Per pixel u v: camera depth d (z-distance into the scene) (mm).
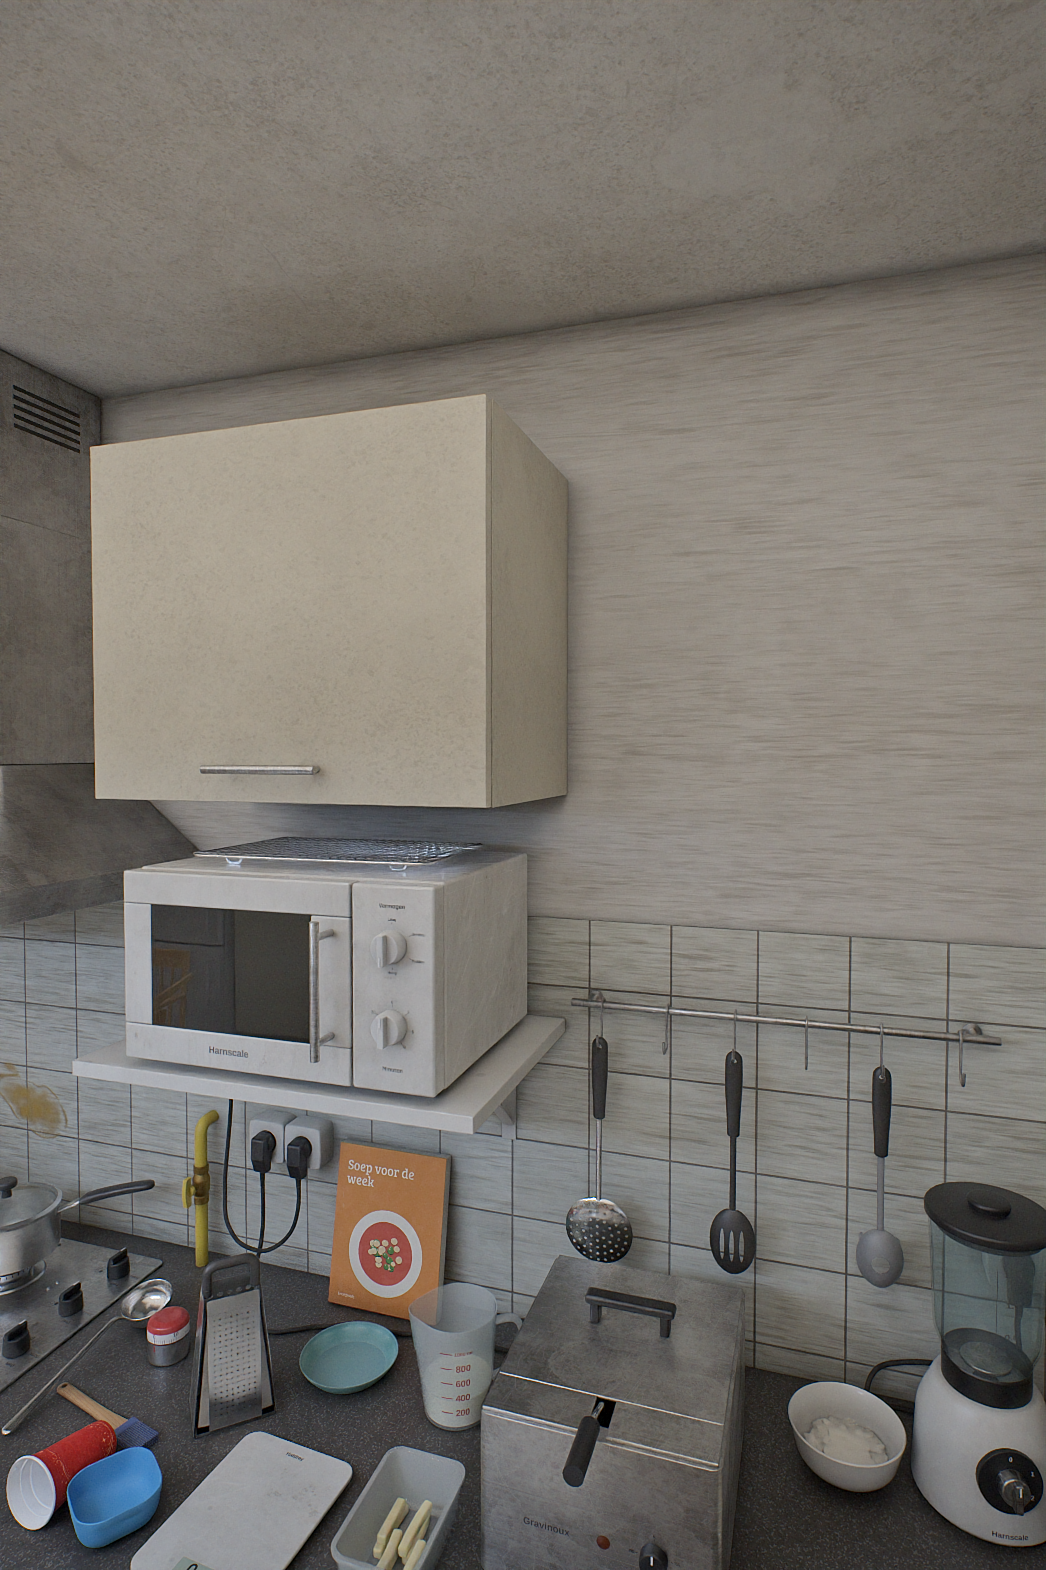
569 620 1395
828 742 1279
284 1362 1344
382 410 1089
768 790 1308
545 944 1416
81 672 1618
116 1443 1152
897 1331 1266
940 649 1229
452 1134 1477
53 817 1426
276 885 1106
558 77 868
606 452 1369
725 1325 1121
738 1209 1332
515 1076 1173
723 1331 1109
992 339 1198
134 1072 1181
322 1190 1560
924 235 1135
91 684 1641
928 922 1244
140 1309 1453
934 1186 1153
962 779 1225
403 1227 1464
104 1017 1701
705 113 918
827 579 1273
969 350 1207
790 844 1300
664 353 1336
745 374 1300
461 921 1118
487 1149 1458
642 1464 924
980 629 1213
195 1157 1586
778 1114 1309
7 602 1469
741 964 1320
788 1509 1084
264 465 1144
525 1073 1213
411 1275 1448
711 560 1324
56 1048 1741
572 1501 949
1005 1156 1215
